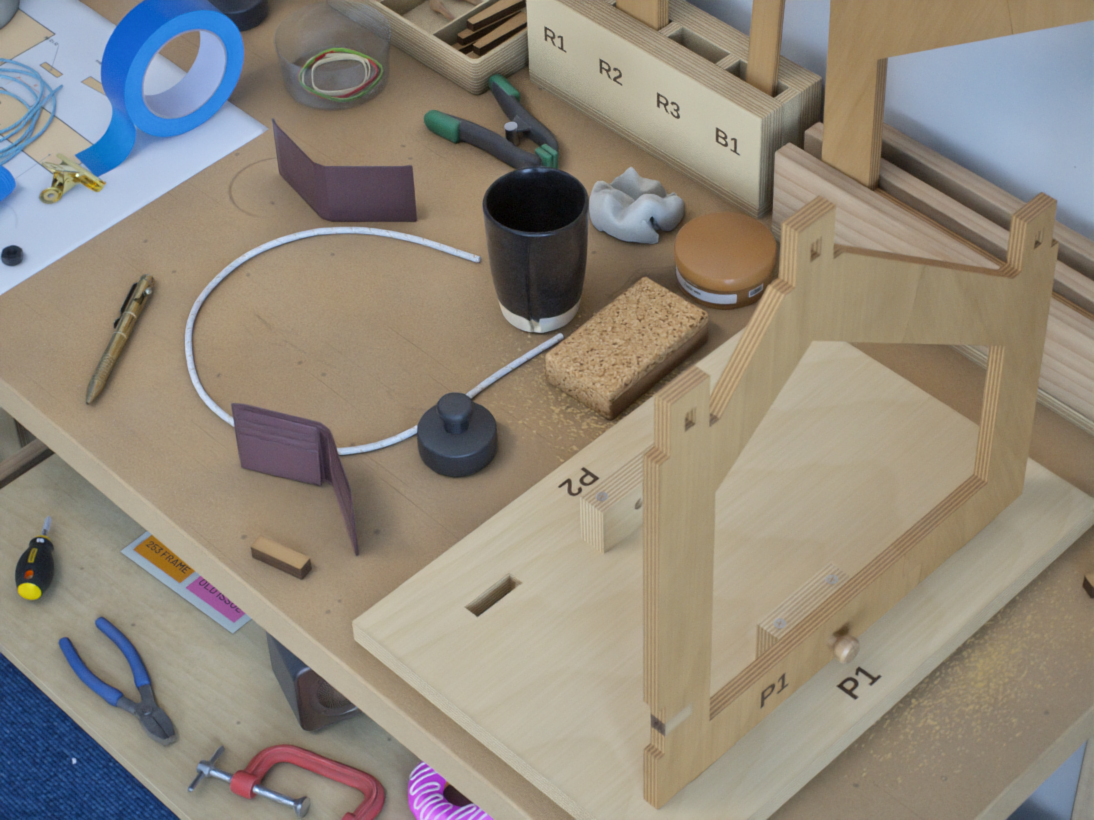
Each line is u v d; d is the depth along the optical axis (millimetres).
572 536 1703
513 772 1588
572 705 1601
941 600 1654
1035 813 2274
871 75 1785
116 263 1938
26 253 1949
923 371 1830
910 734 1599
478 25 2098
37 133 2046
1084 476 1752
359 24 2144
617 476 1686
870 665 1617
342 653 1660
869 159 1834
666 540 1378
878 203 1836
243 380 1843
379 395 1828
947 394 1813
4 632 2413
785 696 1596
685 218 1956
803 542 1693
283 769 2290
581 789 1555
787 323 1357
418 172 2003
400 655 1634
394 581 1703
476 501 1752
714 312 1880
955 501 1654
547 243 1793
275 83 2090
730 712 1548
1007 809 1584
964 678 1630
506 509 1722
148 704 2331
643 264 1920
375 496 1758
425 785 2229
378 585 1701
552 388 1828
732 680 1554
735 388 1351
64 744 2567
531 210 1861
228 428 1809
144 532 2500
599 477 1740
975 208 1851
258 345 1869
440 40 2067
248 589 1704
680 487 1360
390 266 1926
